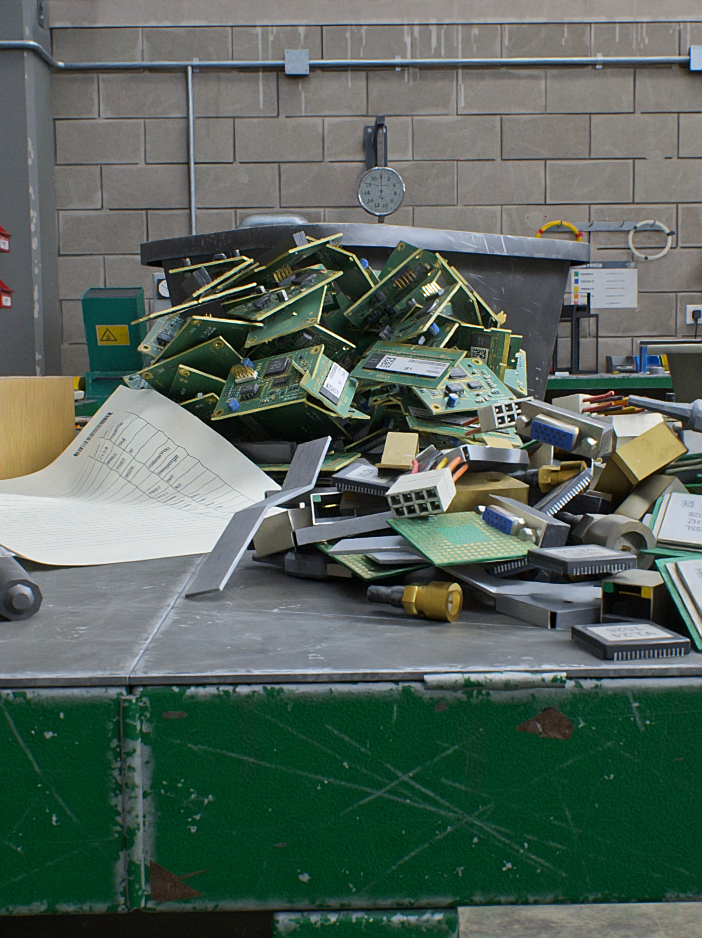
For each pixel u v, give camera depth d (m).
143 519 0.600
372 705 0.312
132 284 5.477
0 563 0.399
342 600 0.399
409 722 0.313
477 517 0.399
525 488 0.417
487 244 0.962
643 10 5.390
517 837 0.316
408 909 0.320
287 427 0.728
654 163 5.459
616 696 0.313
